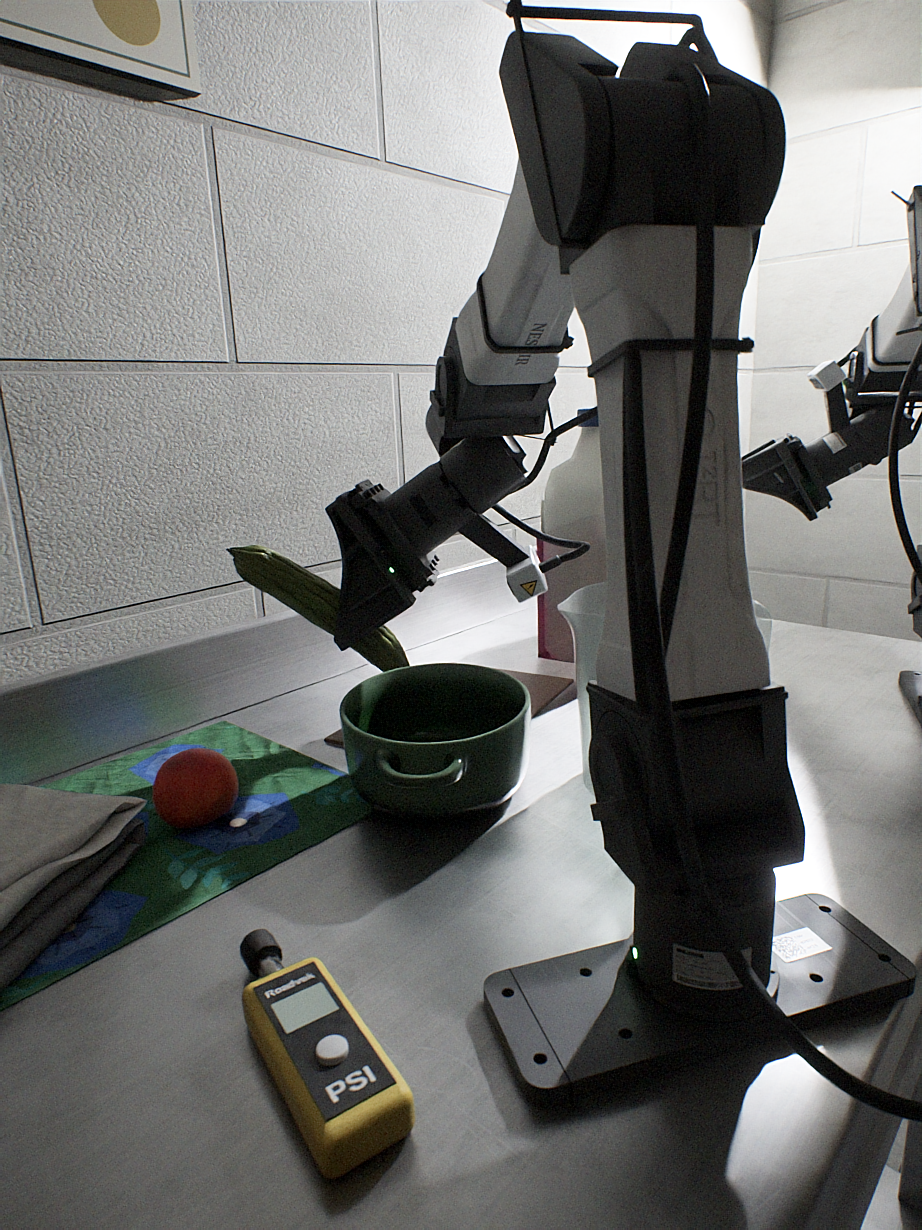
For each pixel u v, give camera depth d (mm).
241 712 744
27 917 422
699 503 324
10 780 601
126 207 625
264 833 528
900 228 1351
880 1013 357
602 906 440
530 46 338
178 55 626
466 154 895
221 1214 279
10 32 539
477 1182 287
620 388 336
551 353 514
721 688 333
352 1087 302
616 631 355
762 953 339
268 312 733
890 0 1292
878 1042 342
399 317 855
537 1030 342
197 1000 381
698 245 290
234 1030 362
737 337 327
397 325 854
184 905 454
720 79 338
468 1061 340
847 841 494
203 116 661
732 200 320
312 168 747
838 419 911
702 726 338
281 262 736
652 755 324
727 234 318
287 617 775
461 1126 309
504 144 940
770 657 840
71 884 453
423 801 512
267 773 614
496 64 911
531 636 948
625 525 307
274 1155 300
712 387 322
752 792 340
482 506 616
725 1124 306
